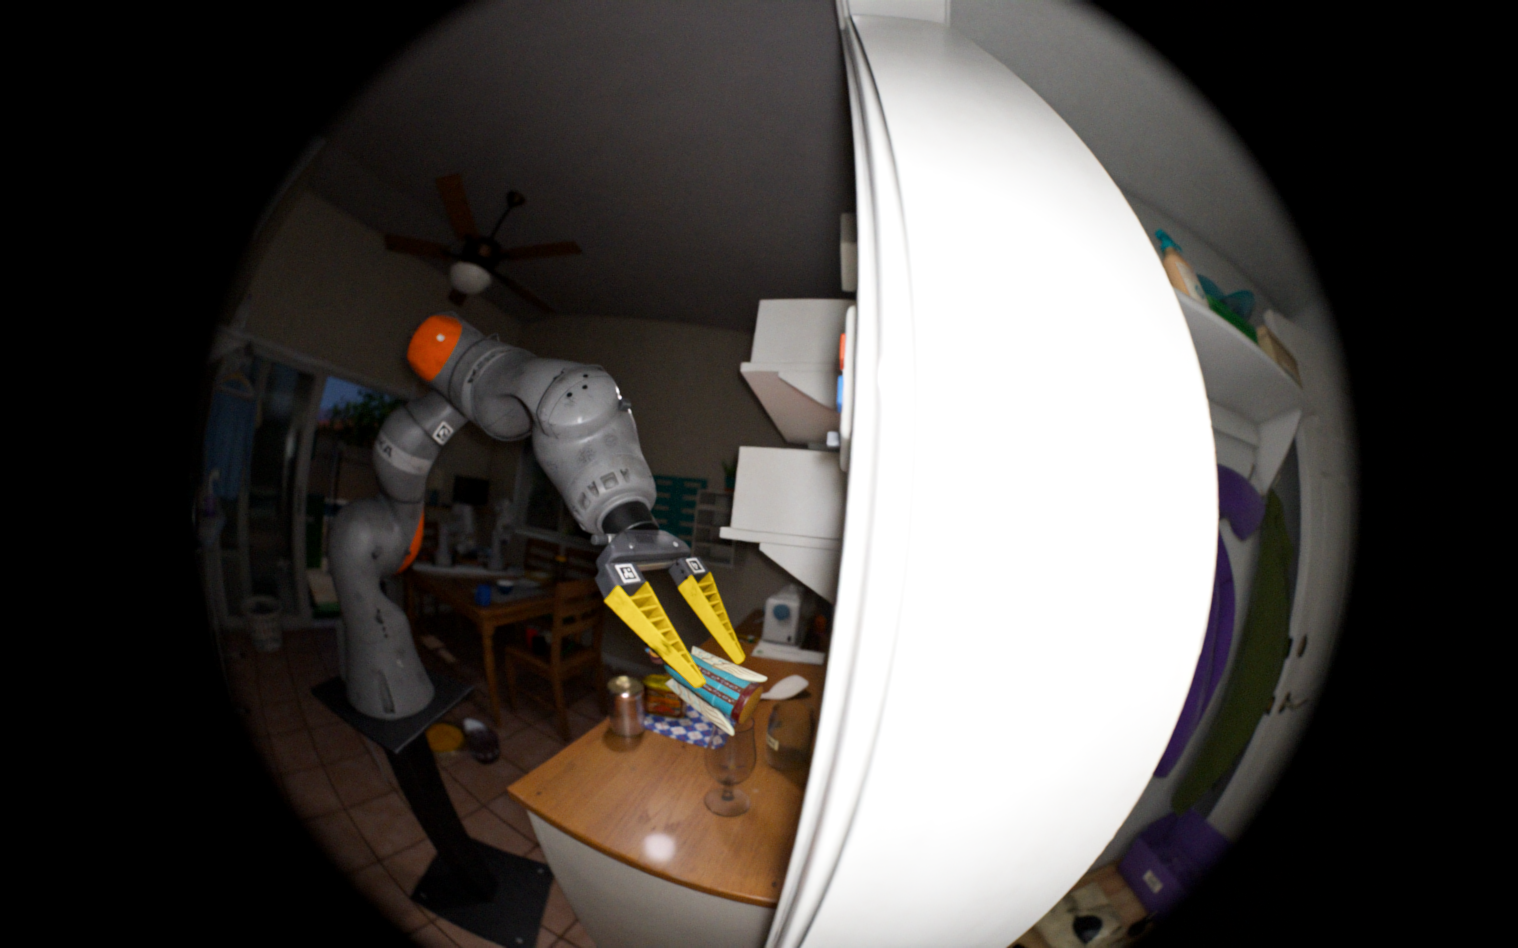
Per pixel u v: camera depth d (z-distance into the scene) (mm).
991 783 72
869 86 118
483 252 1080
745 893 226
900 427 96
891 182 106
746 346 2506
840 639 123
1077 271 83
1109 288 79
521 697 1601
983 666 79
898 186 105
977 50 106
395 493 390
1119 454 76
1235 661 235
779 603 1421
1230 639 202
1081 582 75
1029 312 86
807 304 668
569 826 276
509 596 1561
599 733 532
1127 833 234
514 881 387
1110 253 80
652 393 2614
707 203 1223
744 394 2463
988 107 97
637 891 247
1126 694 65
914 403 96
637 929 233
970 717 77
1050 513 80
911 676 83
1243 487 215
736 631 1750
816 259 1460
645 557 311
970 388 88
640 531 323
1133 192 389
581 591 1564
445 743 883
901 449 95
